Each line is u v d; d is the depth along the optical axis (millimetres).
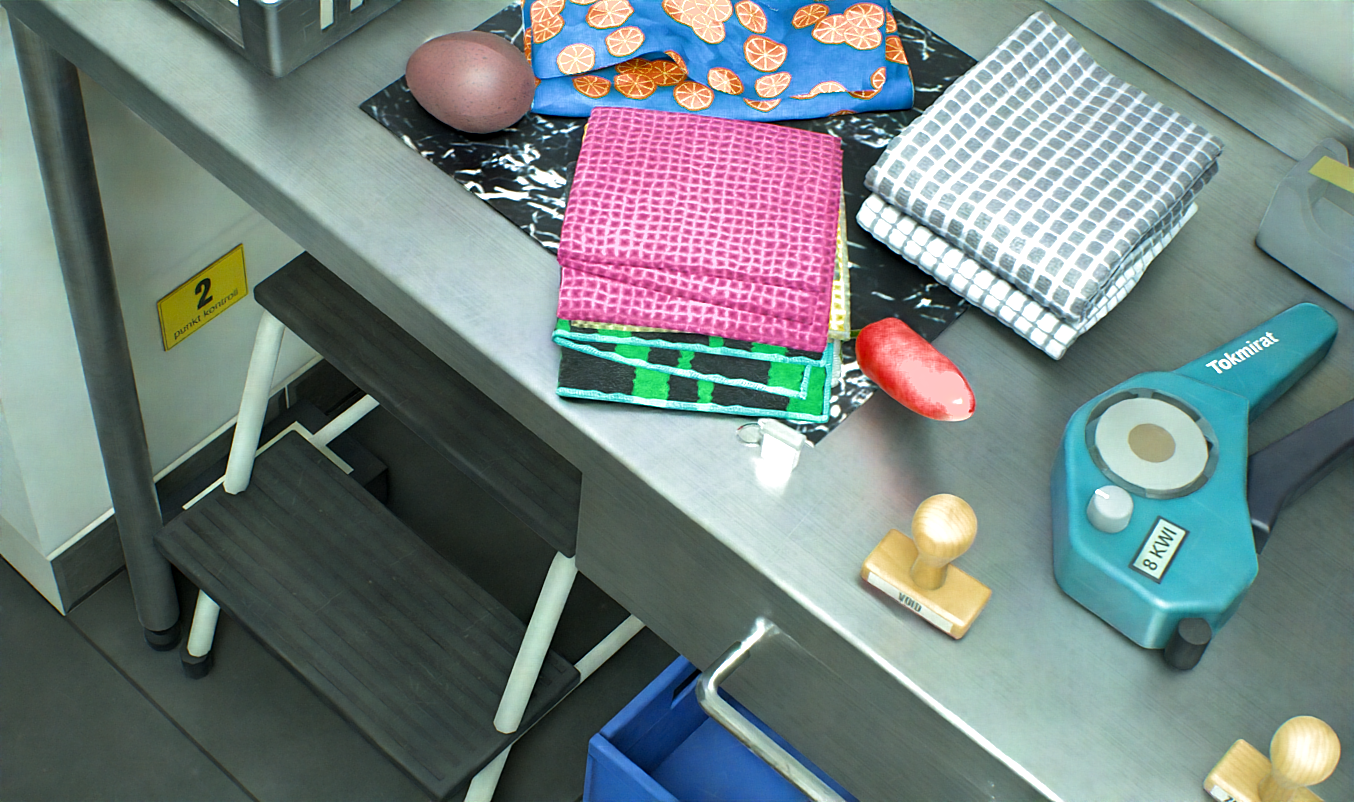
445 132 1266
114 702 2038
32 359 1814
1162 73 1337
